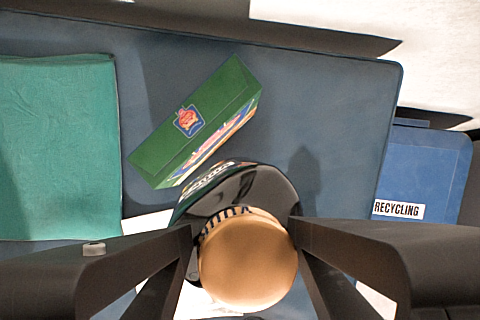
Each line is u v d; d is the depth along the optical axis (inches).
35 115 16.57
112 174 16.78
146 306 3.91
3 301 2.20
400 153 26.80
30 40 16.15
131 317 3.80
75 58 16.03
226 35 18.49
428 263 2.00
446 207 27.35
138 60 16.08
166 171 11.86
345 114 16.02
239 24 16.92
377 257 2.34
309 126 16.20
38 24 16.12
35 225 17.43
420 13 13.56
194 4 15.55
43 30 16.09
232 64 11.14
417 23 14.35
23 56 16.24
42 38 16.11
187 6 15.84
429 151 26.66
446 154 26.64
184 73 16.08
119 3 16.56
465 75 19.14
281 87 15.96
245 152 16.58
